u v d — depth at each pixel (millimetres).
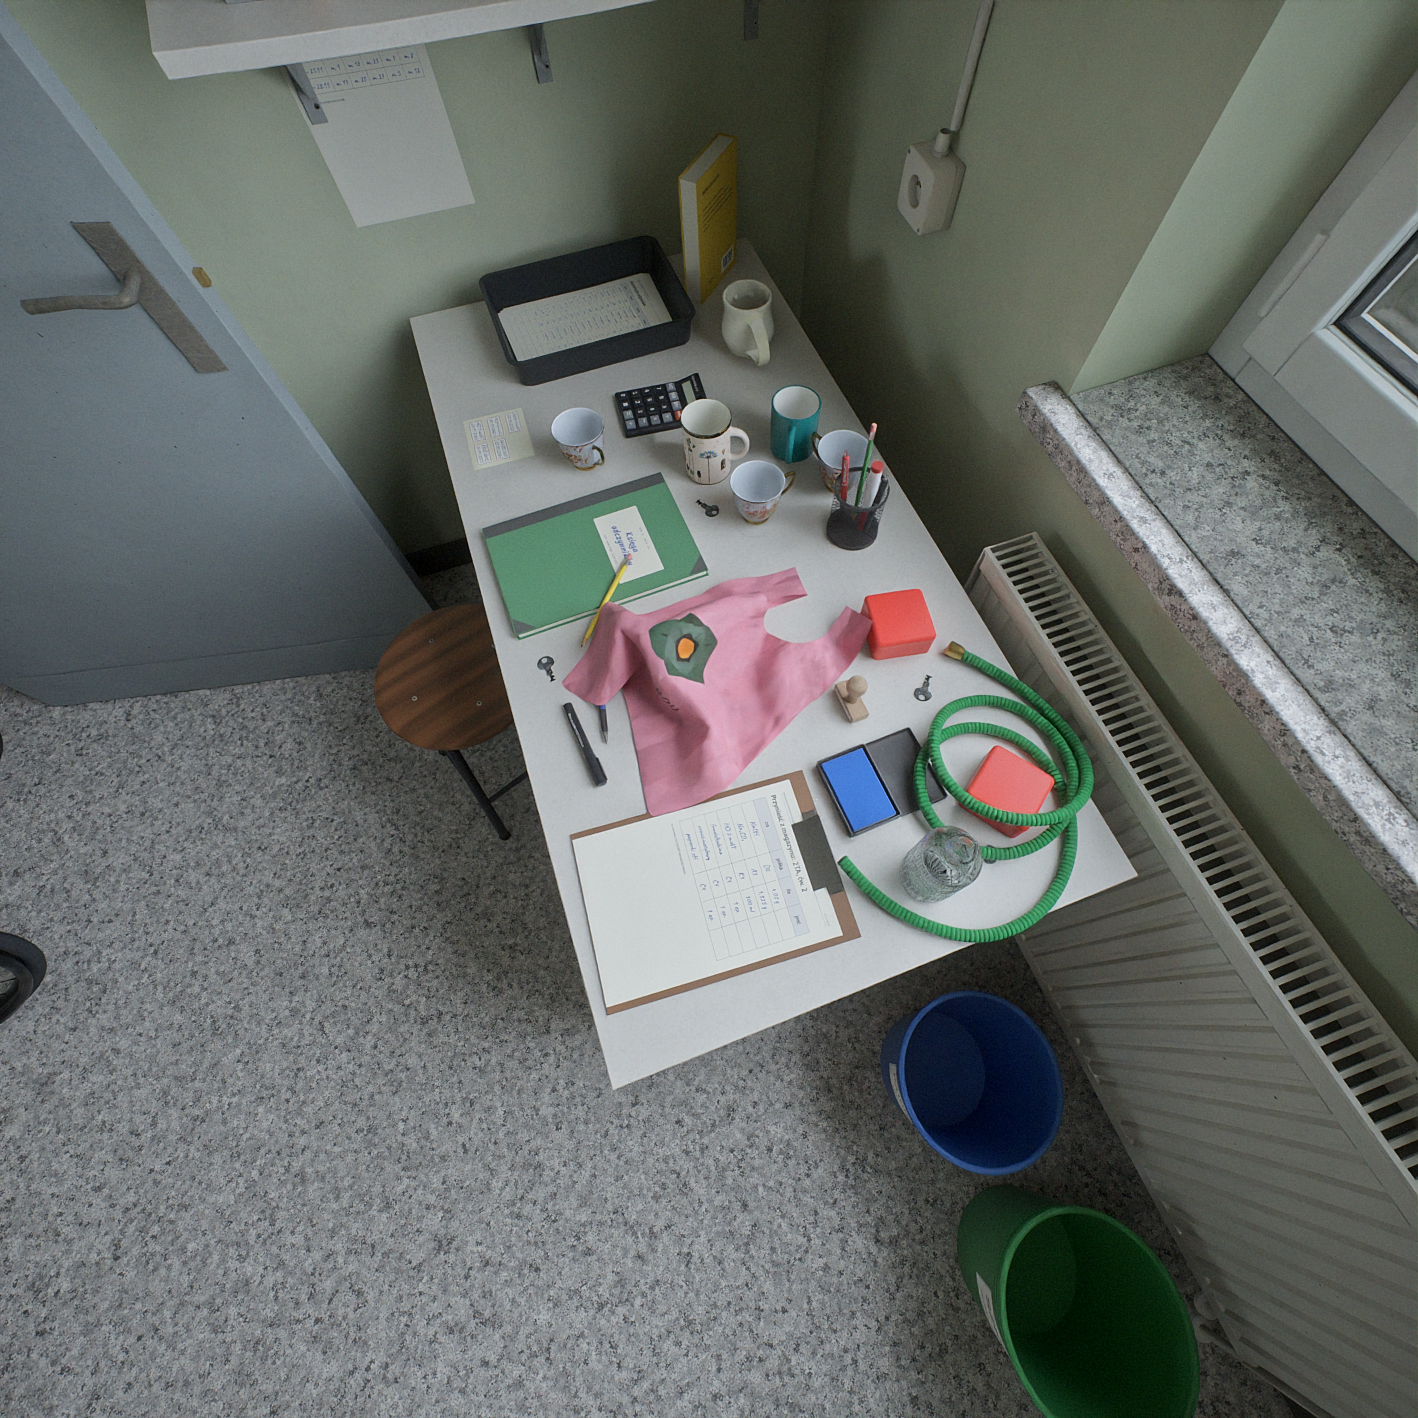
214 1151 1411
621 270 1356
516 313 1318
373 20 809
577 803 918
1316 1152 803
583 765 940
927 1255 1323
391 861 1652
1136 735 954
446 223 1257
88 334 987
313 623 1650
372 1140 1413
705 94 1228
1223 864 837
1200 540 839
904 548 1085
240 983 1542
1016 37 853
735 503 1072
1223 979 845
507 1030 1495
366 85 1071
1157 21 697
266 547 1400
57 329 977
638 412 1190
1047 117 842
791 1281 1309
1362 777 711
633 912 854
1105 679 941
